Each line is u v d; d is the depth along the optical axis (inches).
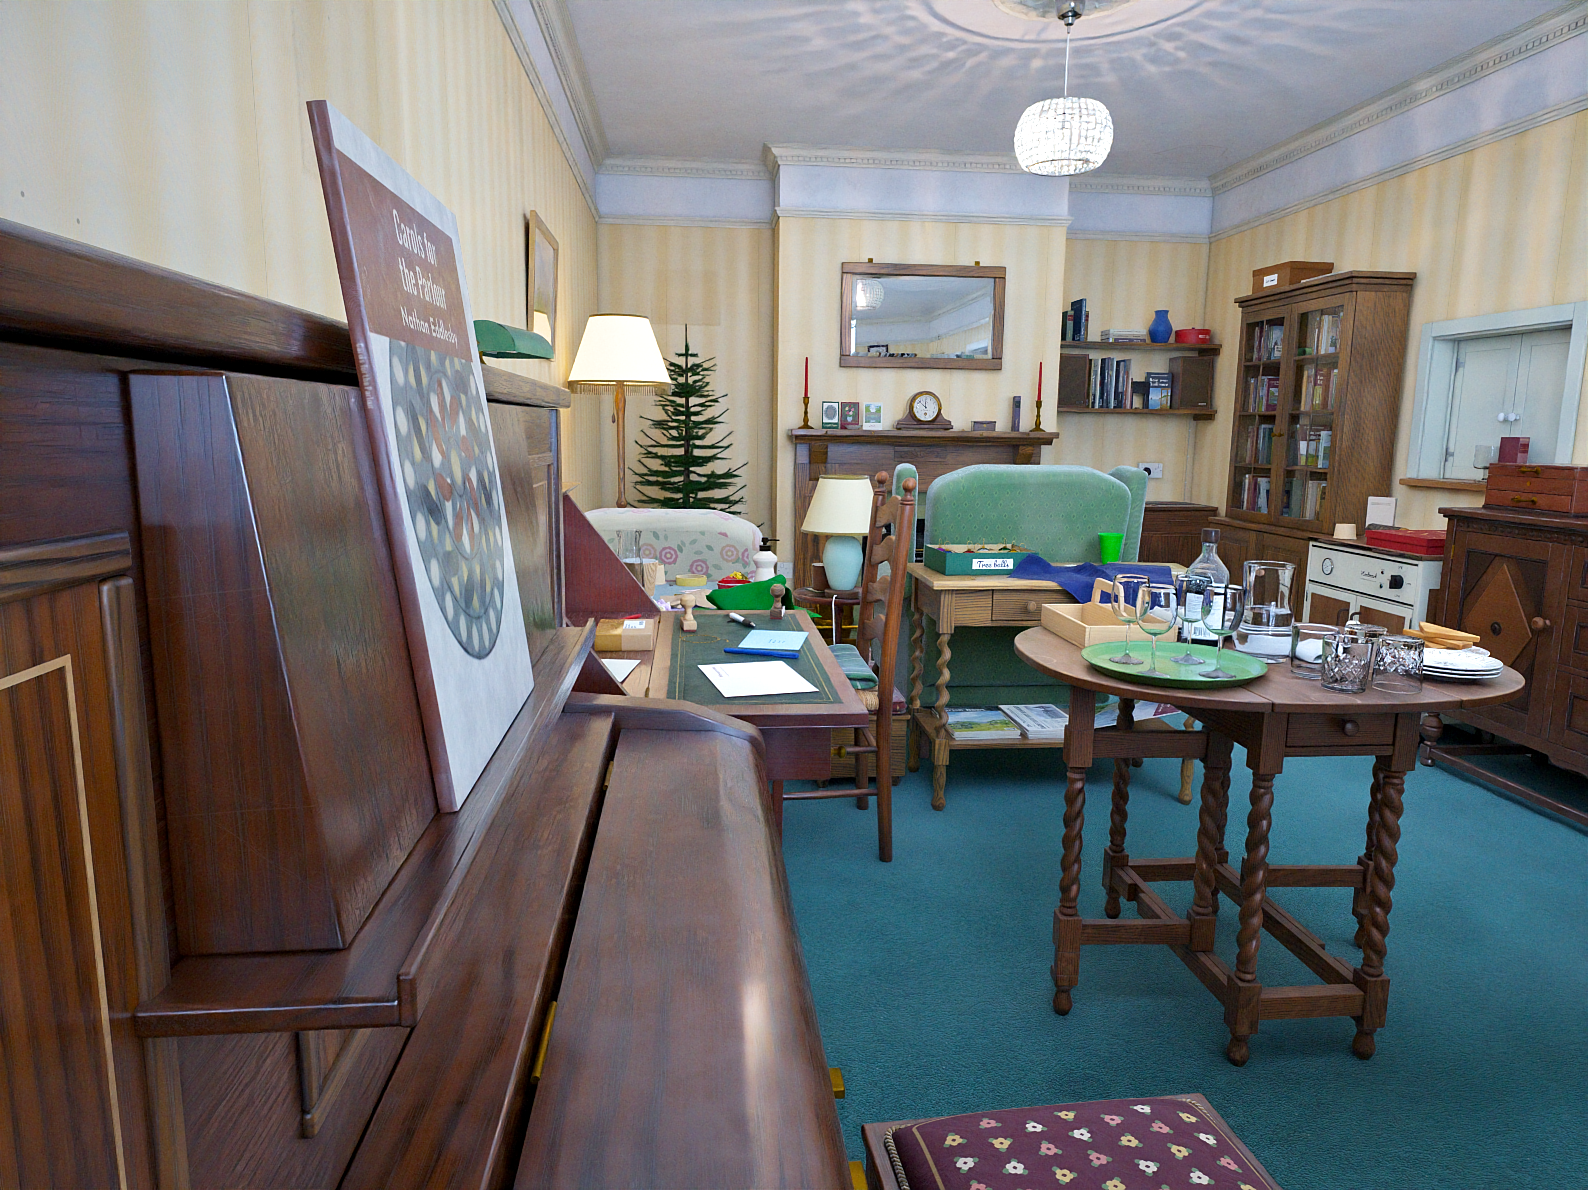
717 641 76.20
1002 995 83.83
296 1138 17.22
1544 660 123.54
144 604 12.51
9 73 31.73
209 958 13.27
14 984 10.02
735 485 222.92
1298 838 117.26
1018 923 96.13
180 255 42.31
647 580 108.10
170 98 41.55
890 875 106.13
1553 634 122.24
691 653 72.03
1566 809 120.55
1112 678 73.07
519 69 126.22
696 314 232.47
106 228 36.96
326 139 16.32
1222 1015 81.36
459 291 24.39
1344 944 92.97
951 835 116.82
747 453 238.76
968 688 145.94
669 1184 20.76
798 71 169.00
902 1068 74.08
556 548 50.39
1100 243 239.00
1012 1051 76.28
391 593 17.27
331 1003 12.36
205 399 12.18
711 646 74.43
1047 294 225.61
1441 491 167.08
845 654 116.79
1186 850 113.47
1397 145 177.17
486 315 105.34
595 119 195.45
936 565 127.07
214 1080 14.29
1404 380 175.66
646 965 29.11
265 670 12.77
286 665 12.80
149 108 39.93
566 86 169.22
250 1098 15.44
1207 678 72.70
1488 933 95.38
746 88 177.80
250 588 12.58
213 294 12.83
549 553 47.59
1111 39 153.50
